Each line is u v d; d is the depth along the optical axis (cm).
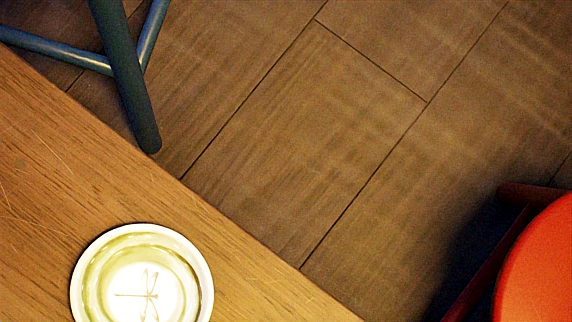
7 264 94.5
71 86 173.7
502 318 125.4
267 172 172.9
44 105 97.2
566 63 178.9
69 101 97.3
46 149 96.5
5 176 95.8
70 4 176.1
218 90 174.8
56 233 95.2
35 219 95.3
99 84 174.0
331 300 95.5
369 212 172.7
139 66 154.5
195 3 177.2
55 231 95.2
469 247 172.5
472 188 174.3
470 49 178.8
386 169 174.0
